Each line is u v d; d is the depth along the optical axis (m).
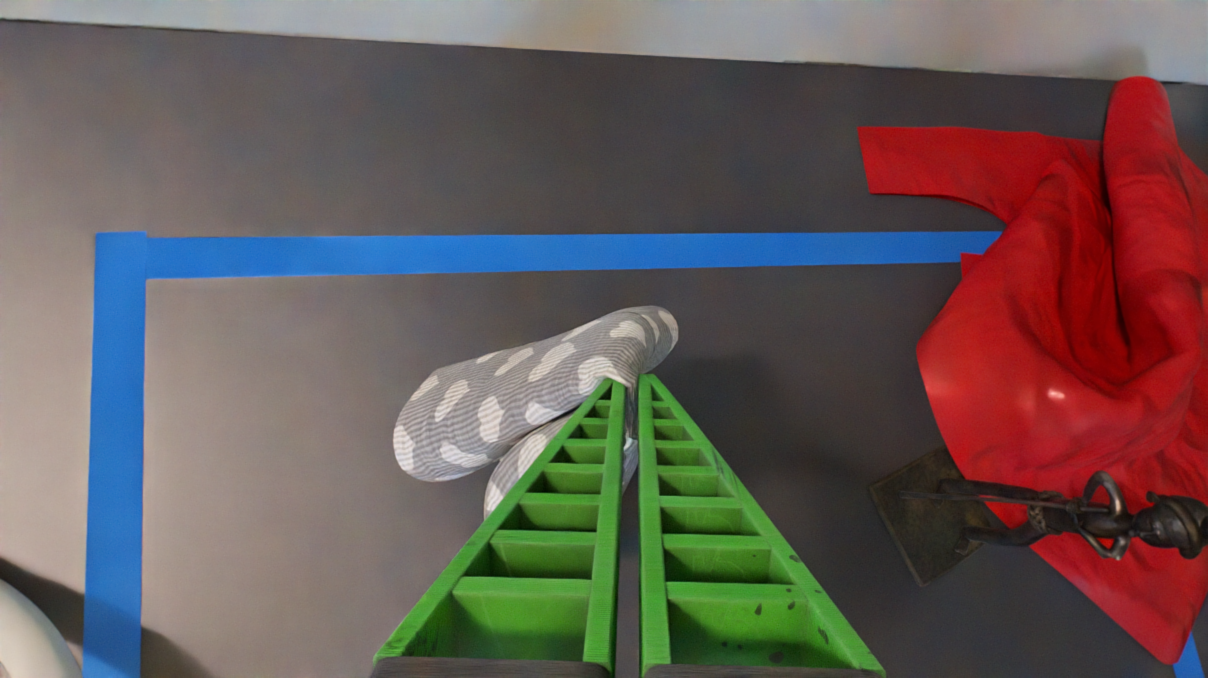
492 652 0.089
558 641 0.088
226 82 0.331
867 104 0.426
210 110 0.326
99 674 0.265
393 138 0.345
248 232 0.317
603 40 0.379
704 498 0.112
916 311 0.398
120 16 0.320
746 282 0.375
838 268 0.392
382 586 0.296
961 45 0.423
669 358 0.354
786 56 0.414
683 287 0.365
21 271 0.291
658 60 0.396
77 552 0.272
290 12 0.330
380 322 0.322
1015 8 0.393
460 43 0.917
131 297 0.299
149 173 0.313
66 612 0.267
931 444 0.379
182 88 0.326
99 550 0.274
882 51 0.420
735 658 0.088
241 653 0.278
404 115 0.350
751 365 0.364
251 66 0.336
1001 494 0.331
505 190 0.353
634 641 0.316
